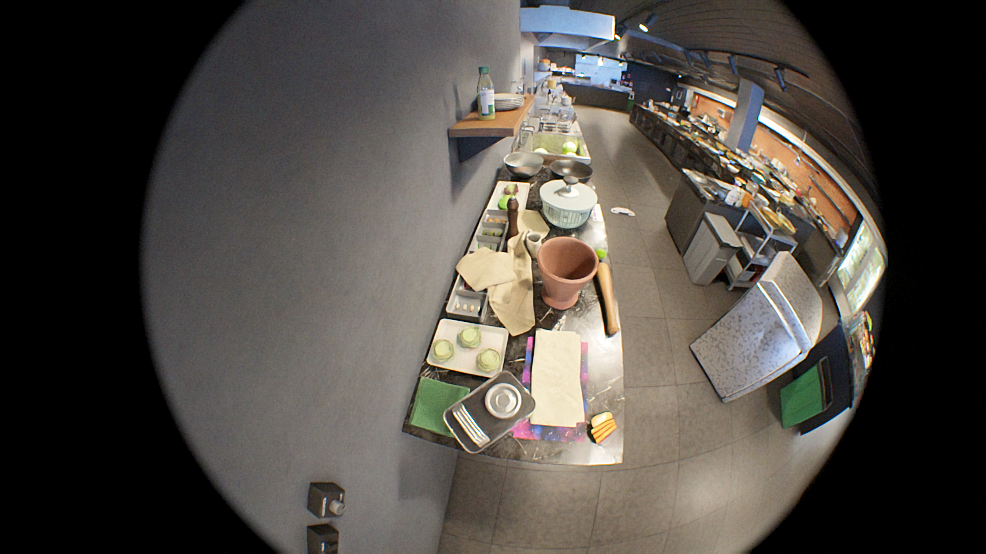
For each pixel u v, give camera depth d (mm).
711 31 839
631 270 2090
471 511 821
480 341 721
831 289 1357
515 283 883
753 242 1545
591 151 4197
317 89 194
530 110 2927
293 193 216
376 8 202
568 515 787
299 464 159
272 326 190
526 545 638
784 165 3112
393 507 375
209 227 88
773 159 3346
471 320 773
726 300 1766
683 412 1153
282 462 127
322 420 252
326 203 284
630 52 4285
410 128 472
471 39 647
